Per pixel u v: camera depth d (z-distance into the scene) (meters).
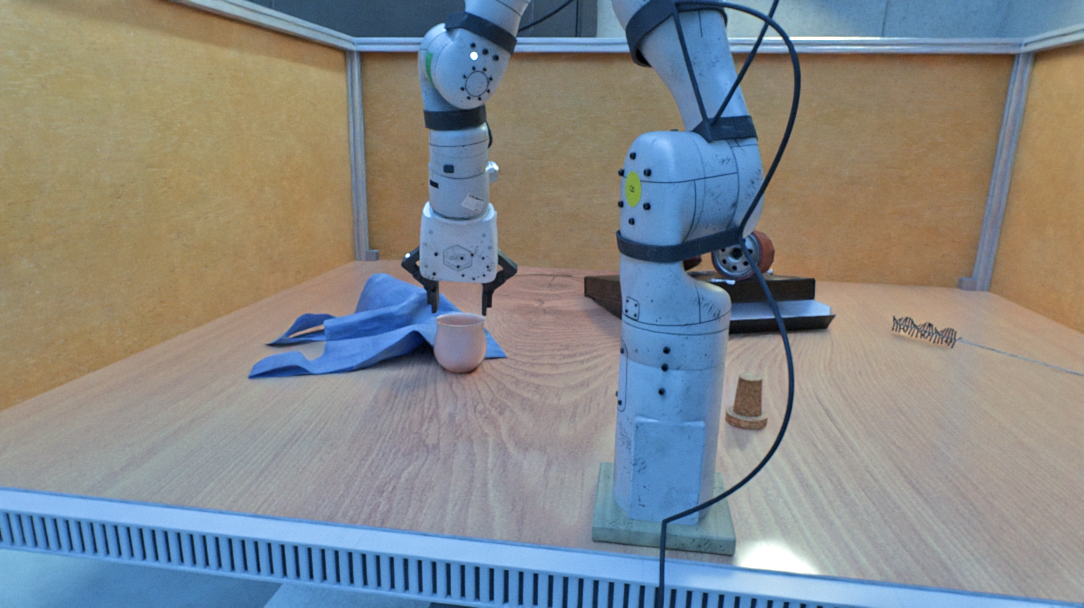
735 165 0.532
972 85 1.559
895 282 1.693
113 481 0.681
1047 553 0.594
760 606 0.541
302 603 1.489
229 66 1.258
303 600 1.499
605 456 0.756
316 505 0.646
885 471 0.735
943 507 0.665
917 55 1.560
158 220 1.097
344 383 0.958
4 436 0.774
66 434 0.783
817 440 0.807
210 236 1.232
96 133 0.963
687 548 0.584
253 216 1.365
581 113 1.706
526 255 1.820
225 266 1.282
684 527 0.591
